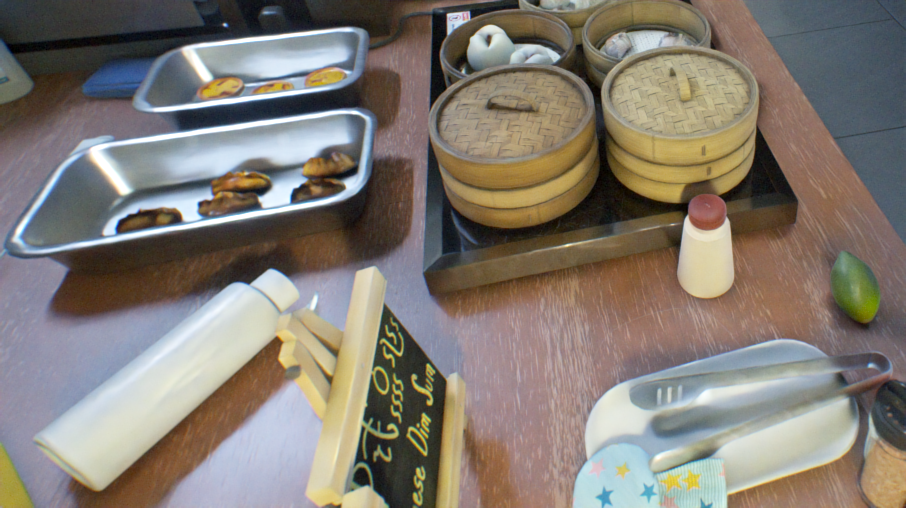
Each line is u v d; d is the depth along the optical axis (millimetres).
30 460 663
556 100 801
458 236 779
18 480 640
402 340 574
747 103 800
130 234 770
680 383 651
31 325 769
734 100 798
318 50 1084
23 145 987
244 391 698
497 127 763
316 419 673
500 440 650
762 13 2860
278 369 714
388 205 881
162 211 858
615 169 822
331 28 1082
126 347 742
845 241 820
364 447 482
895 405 537
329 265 811
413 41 1171
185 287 796
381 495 489
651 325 737
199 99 1056
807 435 641
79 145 953
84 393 707
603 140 899
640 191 808
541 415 666
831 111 2358
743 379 663
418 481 541
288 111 990
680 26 1063
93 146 881
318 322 475
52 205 820
